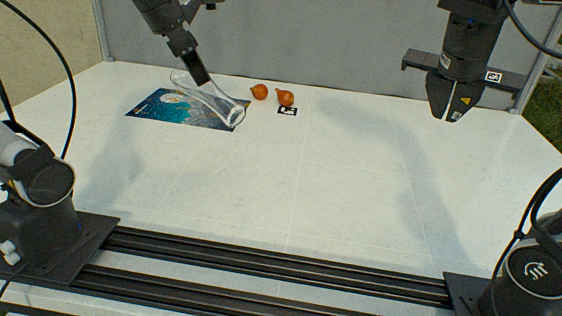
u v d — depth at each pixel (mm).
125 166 742
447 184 783
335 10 1105
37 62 1656
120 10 1200
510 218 700
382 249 600
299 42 1164
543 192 250
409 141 942
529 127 1084
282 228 624
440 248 614
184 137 863
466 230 659
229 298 468
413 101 1188
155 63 1275
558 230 389
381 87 1206
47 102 961
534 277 377
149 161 764
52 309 489
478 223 679
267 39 1181
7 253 446
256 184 726
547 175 851
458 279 513
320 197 707
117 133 853
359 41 1138
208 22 1179
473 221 683
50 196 433
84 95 1018
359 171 799
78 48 1574
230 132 903
